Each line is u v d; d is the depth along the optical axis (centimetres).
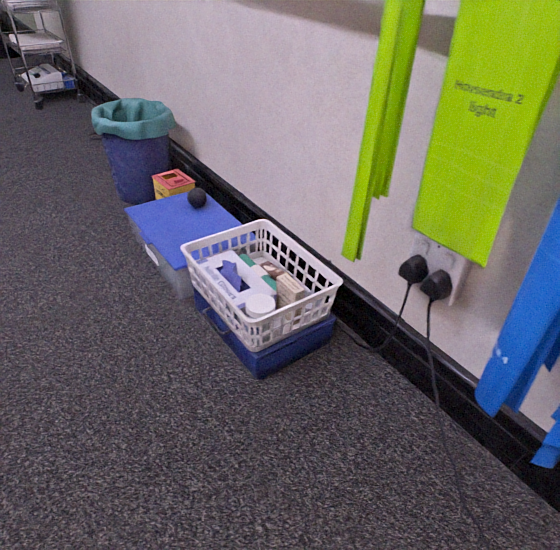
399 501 87.7
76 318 123.8
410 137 88.4
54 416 99.7
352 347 119.1
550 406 83.1
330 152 109.5
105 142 159.1
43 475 89.2
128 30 189.1
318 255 127.7
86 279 137.0
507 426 89.4
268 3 109.6
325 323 113.3
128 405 102.6
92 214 166.5
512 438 89.6
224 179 162.5
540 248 57.0
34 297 129.9
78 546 79.5
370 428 100.2
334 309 126.9
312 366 113.5
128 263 144.0
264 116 127.7
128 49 196.5
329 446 96.4
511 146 56.3
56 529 81.5
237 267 118.5
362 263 114.0
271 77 118.7
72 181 186.1
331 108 104.0
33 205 170.0
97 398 103.7
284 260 140.8
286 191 131.6
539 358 63.9
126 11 183.9
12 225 158.8
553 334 60.8
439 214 68.7
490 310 86.8
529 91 52.3
